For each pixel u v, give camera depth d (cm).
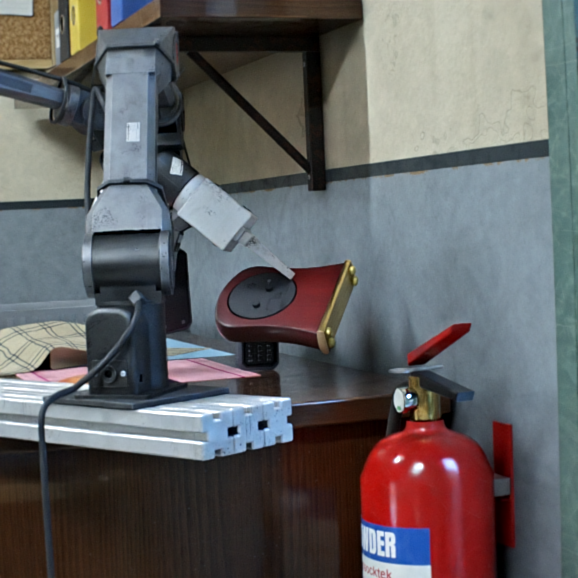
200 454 116.7
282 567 155.6
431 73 162.6
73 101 178.6
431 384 142.8
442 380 142.8
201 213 167.4
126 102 135.5
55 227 290.7
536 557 145.0
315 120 195.2
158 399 123.8
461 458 142.1
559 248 137.0
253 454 154.1
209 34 188.4
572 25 131.9
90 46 209.8
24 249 288.5
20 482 144.9
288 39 193.5
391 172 174.9
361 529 158.9
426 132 164.9
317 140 195.4
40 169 289.3
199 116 253.6
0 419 135.7
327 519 157.4
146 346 126.7
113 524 148.6
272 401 123.6
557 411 139.6
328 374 180.3
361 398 155.9
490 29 148.3
